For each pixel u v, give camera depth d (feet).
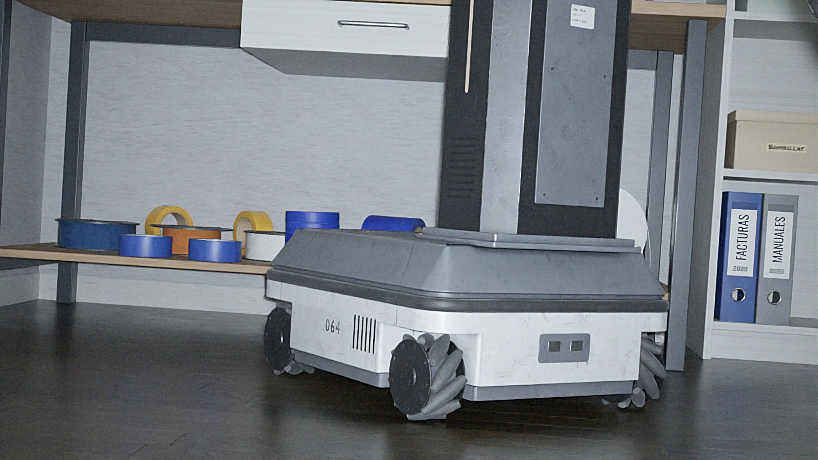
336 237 6.527
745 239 8.997
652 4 8.006
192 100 10.266
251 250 9.119
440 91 10.097
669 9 7.998
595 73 5.947
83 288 10.355
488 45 5.772
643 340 6.368
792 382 7.937
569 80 5.857
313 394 6.288
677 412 6.429
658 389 6.354
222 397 6.029
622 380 6.131
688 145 8.104
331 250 6.480
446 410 5.643
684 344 8.135
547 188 5.820
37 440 4.779
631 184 9.988
